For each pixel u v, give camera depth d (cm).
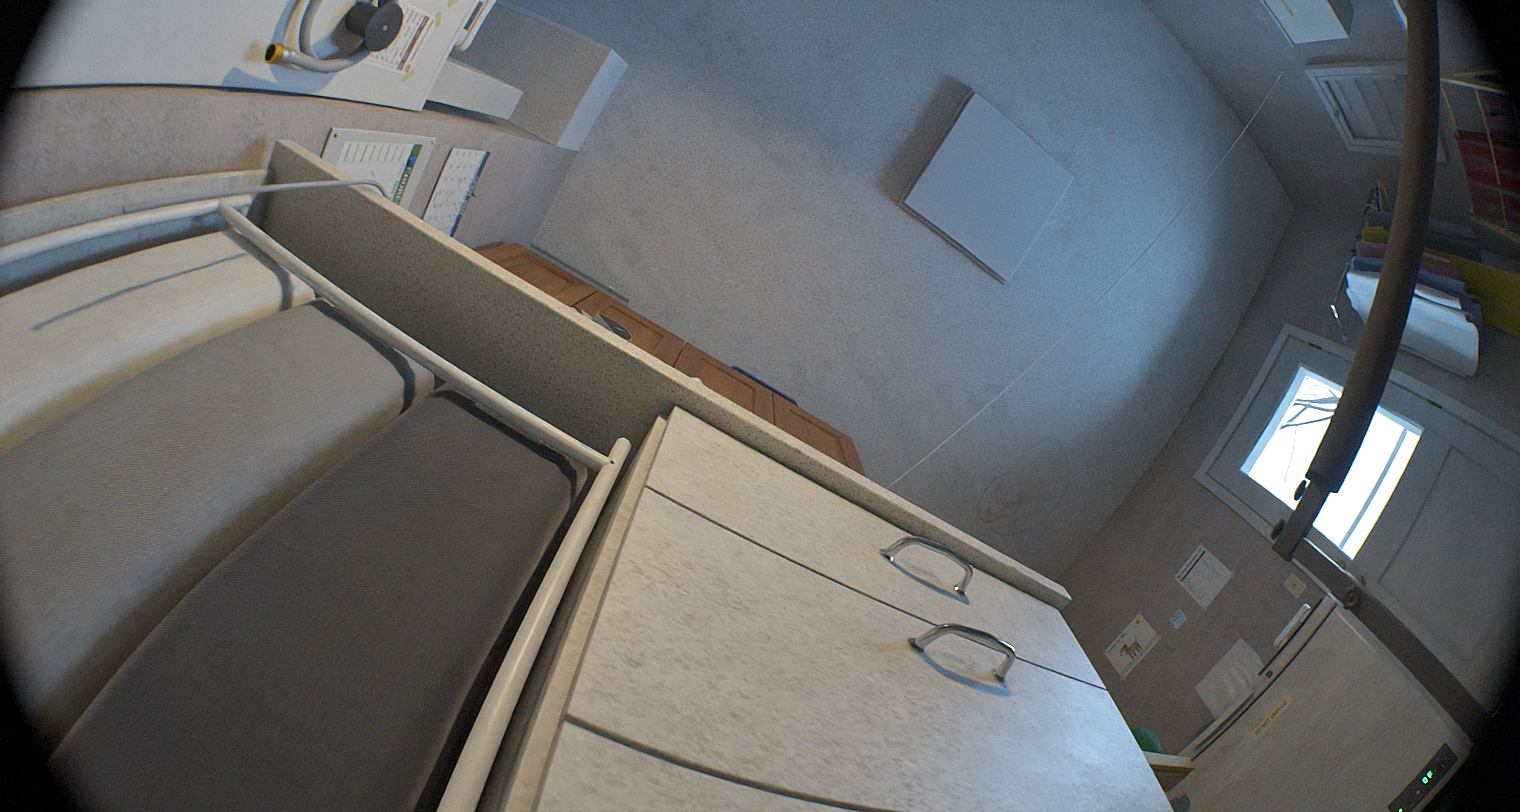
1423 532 81.6
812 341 230.0
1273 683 94.8
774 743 29.1
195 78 34.3
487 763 21.9
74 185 19.9
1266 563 156.0
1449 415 81.0
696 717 28.0
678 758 24.8
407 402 50.0
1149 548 227.1
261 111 48.8
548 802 18.5
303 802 14.3
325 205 55.9
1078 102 191.6
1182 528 212.7
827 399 238.9
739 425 66.9
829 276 220.6
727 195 209.2
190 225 40.5
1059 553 272.0
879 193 208.8
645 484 47.3
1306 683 83.1
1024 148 195.5
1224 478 200.2
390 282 60.0
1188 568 197.5
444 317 61.8
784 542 51.9
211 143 42.0
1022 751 39.3
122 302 24.4
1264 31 119.3
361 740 19.8
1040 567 274.9
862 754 31.5
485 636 32.8
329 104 63.8
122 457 18.2
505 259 162.6
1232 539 180.4
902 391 237.8
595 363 64.1
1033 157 196.6
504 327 62.4
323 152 68.7
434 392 51.6
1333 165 141.7
